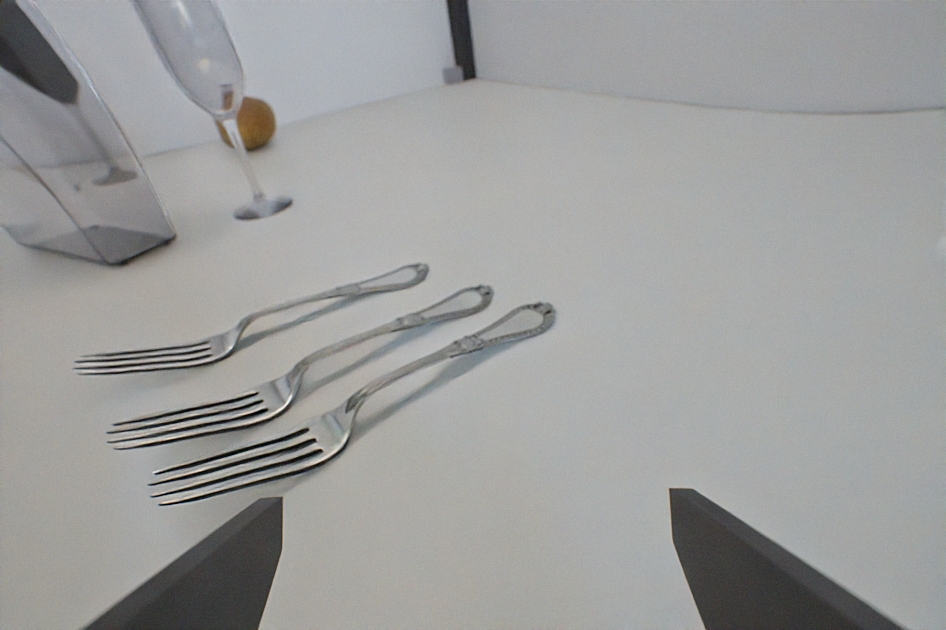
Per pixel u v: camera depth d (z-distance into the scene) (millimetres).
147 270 423
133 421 229
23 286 426
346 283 351
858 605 60
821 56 477
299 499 201
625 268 311
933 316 237
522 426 215
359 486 202
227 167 685
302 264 388
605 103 667
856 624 56
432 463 206
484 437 213
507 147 569
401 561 173
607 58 684
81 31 744
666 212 367
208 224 499
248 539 85
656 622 146
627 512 175
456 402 233
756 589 71
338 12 862
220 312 343
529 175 480
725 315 258
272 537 95
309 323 313
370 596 164
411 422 227
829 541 160
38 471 241
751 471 182
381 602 162
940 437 187
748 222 336
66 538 206
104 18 747
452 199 459
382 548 178
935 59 431
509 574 163
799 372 218
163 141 825
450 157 571
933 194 327
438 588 163
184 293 376
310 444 226
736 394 213
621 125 571
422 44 947
